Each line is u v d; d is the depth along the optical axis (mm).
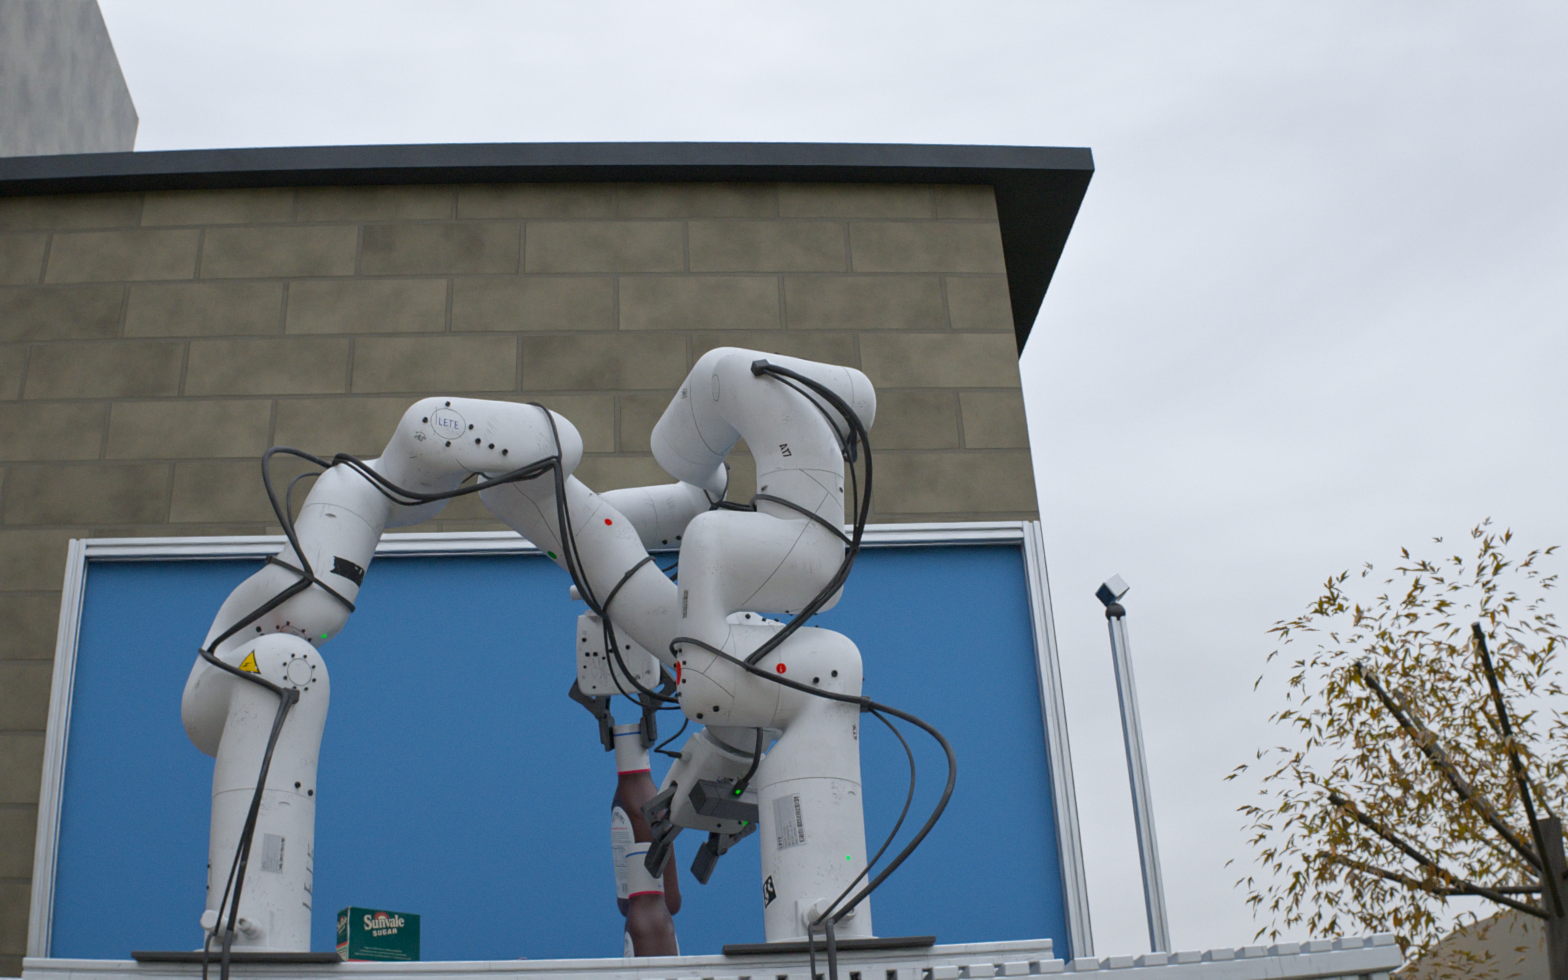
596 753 2542
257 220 3318
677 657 1555
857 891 1454
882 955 1389
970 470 3194
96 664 2543
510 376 3204
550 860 2464
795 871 1450
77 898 2377
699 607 1525
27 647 2879
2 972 2621
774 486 1589
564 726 2558
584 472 3126
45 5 5709
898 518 3137
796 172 3430
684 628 1540
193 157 3304
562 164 3362
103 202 3311
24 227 3271
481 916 2419
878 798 2542
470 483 3097
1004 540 2727
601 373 3223
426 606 2628
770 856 1473
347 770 2501
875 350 3295
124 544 2605
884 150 3443
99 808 2442
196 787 2470
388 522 1703
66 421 3085
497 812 2490
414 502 1641
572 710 2570
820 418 1608
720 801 1748
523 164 3355
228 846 1421
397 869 2440
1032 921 2472
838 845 1462
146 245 3273
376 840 2457
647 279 3326
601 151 3384
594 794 2514
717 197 3428
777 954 1384
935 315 3343
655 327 3278
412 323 3239
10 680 2849
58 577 2944
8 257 3236
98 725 2499
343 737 2523
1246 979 1386
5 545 2962
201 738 1546
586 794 2513
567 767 2529
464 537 2653
